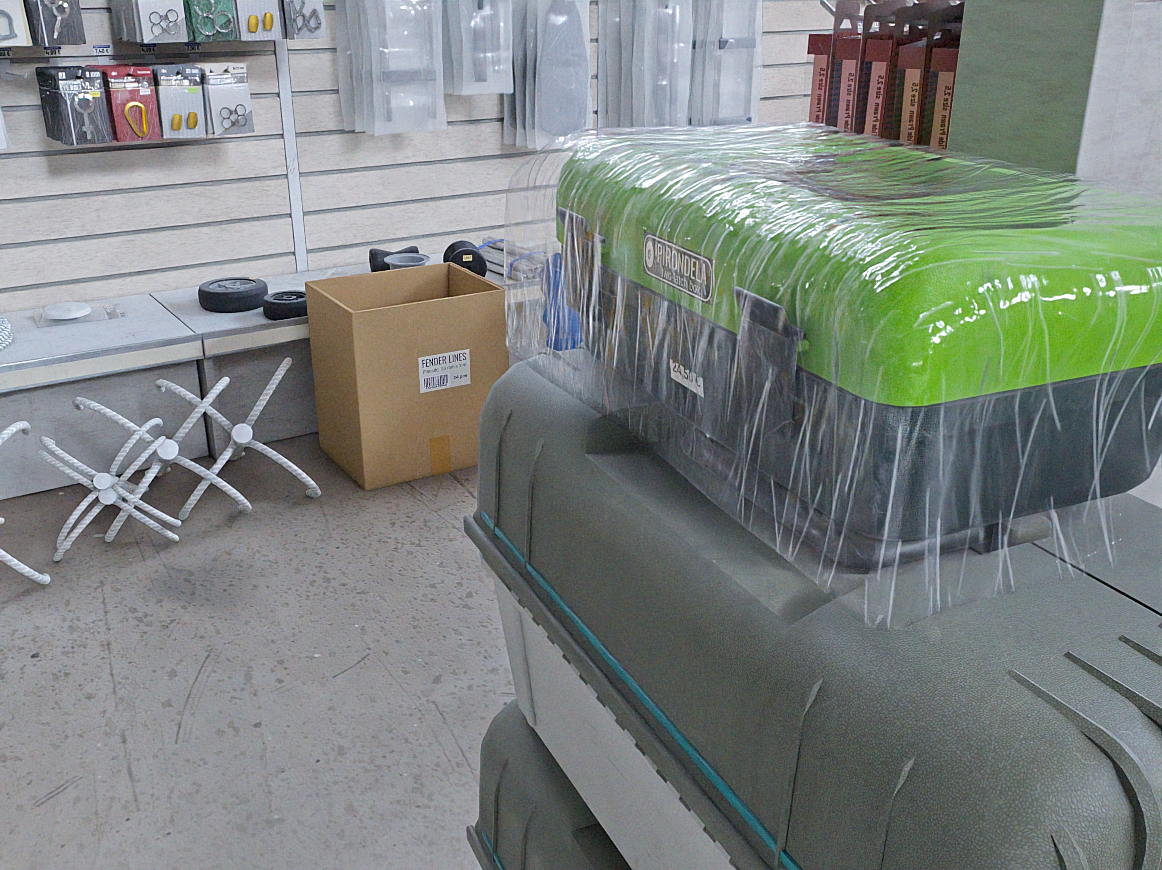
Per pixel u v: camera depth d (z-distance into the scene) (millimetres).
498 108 3204
